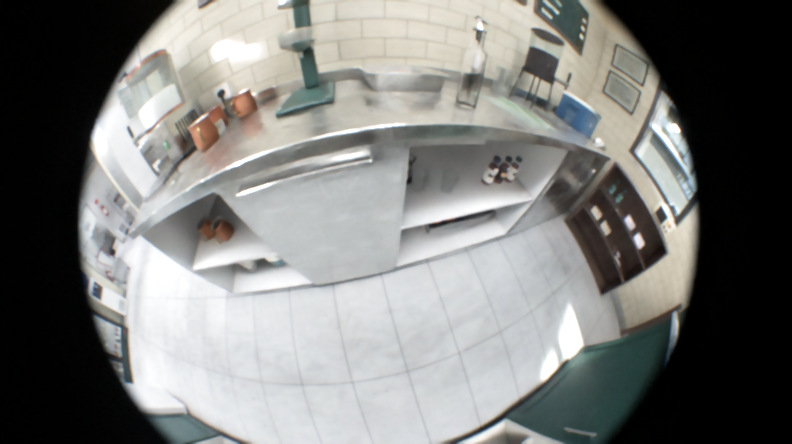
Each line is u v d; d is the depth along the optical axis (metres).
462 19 0.380
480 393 0.597
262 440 0.300
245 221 0.378
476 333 0.818
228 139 0.320
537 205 0.804
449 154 0.950
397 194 0.462
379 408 0.588
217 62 0.271
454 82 0.632
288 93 0.552
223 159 0.253
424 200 0.736
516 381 0.594
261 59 0.380
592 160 0.550
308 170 0.303
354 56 0.517
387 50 0.520
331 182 0.373
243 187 0.286
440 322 0.872
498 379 0.630
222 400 0.398
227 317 0.789
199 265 0.522
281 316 0.859
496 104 0.447
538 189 0.726
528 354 0.683
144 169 0.438
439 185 0.791
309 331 0.827
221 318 0.773
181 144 0.289
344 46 0.466
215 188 0.248
